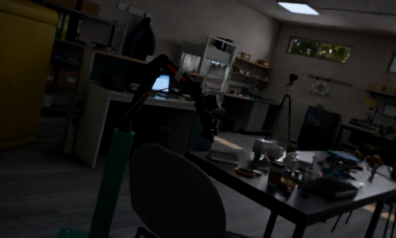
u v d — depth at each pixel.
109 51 3.449
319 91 7.462
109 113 3.834
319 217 1.402
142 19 5.570
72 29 4.577
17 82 3.026
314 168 2.160
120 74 3.785
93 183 2.893
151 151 1.261
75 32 4.515
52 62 4.778
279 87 8.176
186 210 1.206
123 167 1.782
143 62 3.722
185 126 4.025
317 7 5.927
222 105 6.745
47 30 3.209
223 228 1.146
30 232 1.998
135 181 1.393
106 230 1.835
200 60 5.833
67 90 5.047
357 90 6.976
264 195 1.425
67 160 3.244
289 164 1.860
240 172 1.590
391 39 6.619
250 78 8.038
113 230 2.257
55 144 3.592
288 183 1.557
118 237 2.191
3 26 2.720
